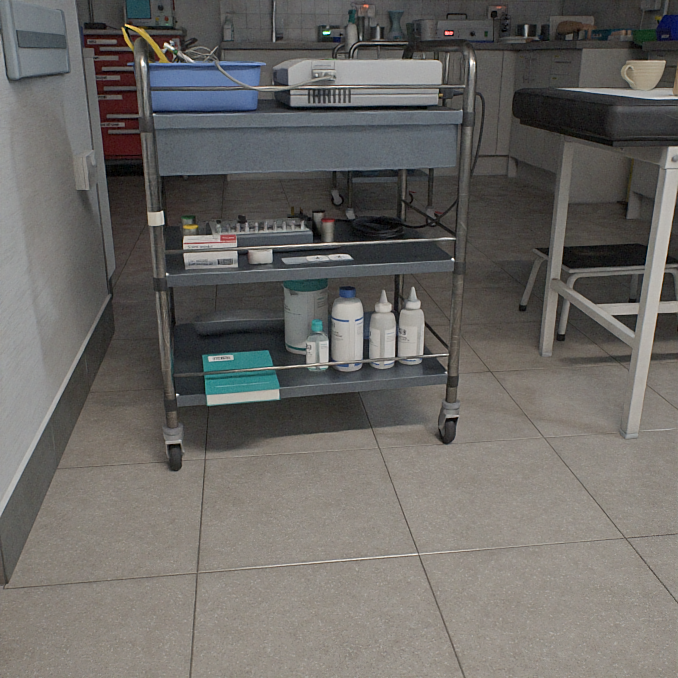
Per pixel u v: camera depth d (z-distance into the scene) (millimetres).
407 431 1793
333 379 1635
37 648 1138
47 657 1121
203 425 1820
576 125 1618
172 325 1951
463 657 1122
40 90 1655
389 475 1608
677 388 2024
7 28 1380
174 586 1271
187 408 1907
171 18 5077
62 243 1795
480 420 1847
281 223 1689
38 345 1548
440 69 1474
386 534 1409
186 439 1754
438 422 1761
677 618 1200
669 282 2961
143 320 2533
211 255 1500
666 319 2549
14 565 1309
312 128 1435
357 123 1433
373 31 5368
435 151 1498
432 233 3760
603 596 1249
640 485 1570
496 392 1999
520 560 1337
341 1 5491
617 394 1988
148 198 1399
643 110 1471
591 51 4211
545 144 4767
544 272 3093
